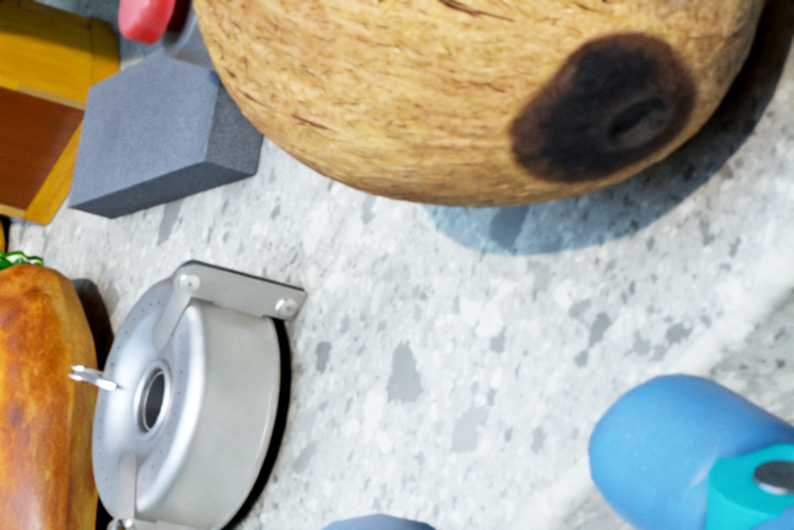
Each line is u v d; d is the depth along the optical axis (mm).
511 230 417
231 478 503
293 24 329
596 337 378
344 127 337
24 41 692
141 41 512
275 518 502
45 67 689
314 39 327
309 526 482
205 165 561
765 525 155
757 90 345
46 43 697
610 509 385
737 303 341
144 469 513
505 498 398
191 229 604
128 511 512
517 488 394
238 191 573
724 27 310
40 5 705
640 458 170
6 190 735
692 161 360
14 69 681
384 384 459
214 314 504
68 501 596
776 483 158
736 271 341
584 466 376
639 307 366
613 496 175
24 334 633
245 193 567
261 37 337
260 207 554
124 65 705
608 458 174
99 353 666
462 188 342
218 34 350
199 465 498
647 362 360
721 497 158
